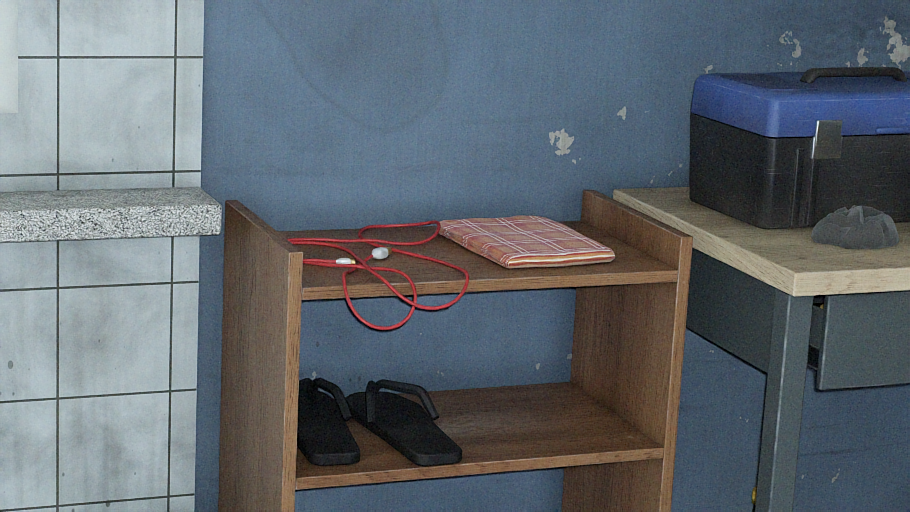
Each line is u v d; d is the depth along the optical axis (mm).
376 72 2577
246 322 2452
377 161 2608
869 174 2554
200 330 2574
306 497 2689
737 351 2500
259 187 2556
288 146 2557
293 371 2297
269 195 2564
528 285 2384
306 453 2395
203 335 2577
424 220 2654
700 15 2733
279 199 2570
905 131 2551
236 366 2507
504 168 2679
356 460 2390
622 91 2717
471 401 2663
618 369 2632
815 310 2375
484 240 2487
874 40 2848
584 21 2670
